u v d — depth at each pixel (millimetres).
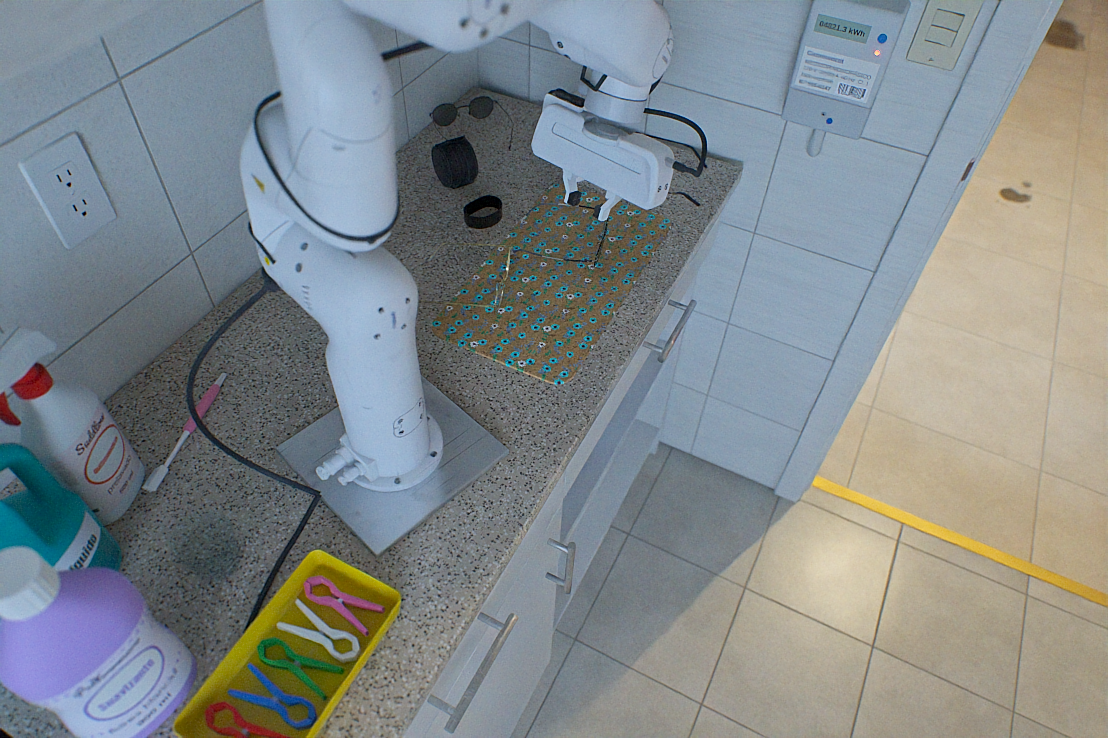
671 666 1700
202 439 970
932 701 1667
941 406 2208
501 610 1037
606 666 1696
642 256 1218
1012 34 1073
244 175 700
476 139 1425
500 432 990
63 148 824
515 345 1085
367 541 874
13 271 830
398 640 810
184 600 832
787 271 1532
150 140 924
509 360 1066
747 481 2023
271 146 663
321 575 851
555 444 980
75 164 843
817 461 1862
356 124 593
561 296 1153
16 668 588
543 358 1071
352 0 572
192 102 958
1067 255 2667
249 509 906
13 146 781
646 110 1011
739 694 1665
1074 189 2924
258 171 677
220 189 1052
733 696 1662
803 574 1854
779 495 1995
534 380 1049
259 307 1125
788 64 1258
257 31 1009
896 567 1873
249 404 1008
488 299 1144
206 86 968
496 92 1569
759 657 1719
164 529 886
